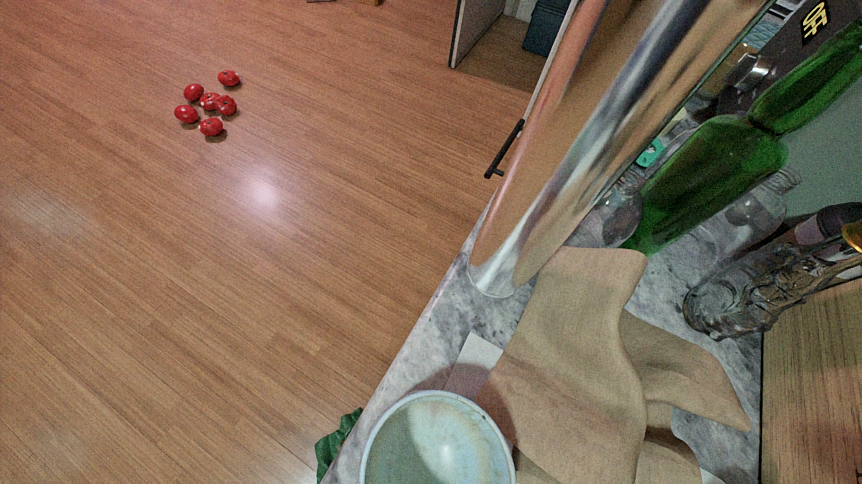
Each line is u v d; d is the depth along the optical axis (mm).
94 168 1537
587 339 263
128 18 2204
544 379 273
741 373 305
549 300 305
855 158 291
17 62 1908
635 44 119
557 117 158
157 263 1308
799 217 337
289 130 1733
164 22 2201
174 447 1002
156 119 1725
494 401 240
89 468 965
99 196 1458
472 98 1950
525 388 258
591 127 149
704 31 110
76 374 1090
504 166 1678
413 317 1248
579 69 139
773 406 279
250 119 1761
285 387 1102
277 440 1024
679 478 222
